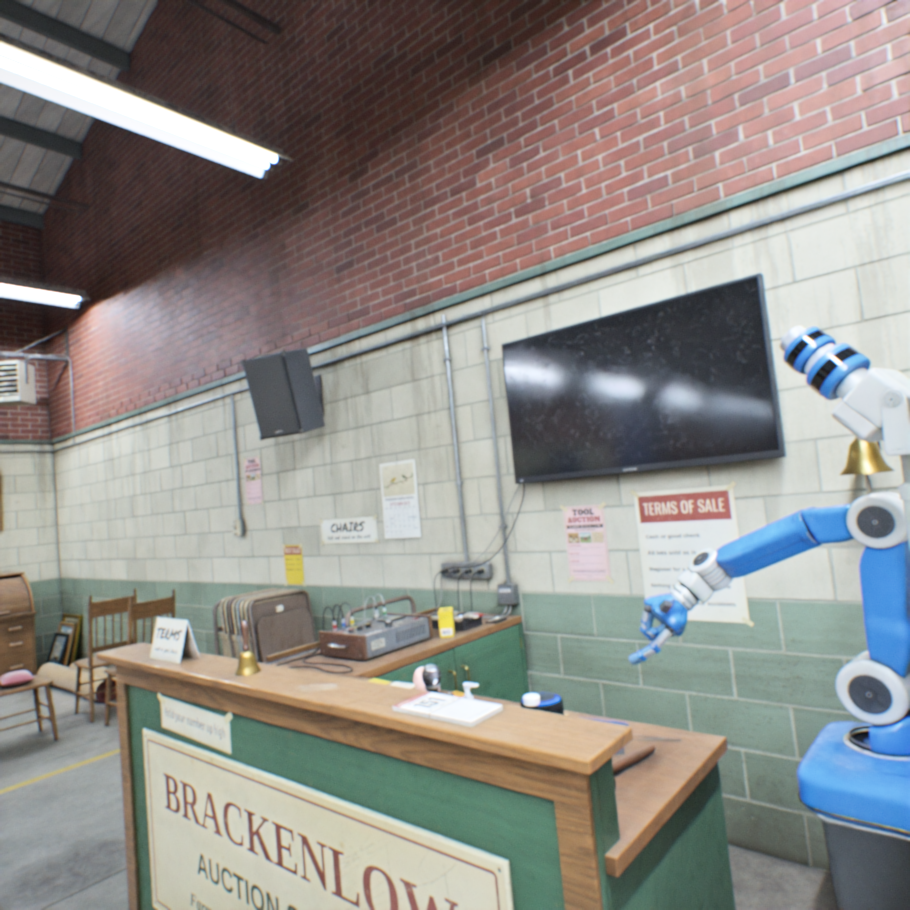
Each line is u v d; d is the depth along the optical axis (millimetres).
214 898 1867
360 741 1444
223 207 5102
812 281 2413
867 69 2299
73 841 3174
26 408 7478
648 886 1198
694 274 2697
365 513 4038
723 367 2540
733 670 2610
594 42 2993
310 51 4361
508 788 1195
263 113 4725
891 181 2235
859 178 2313
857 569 2326
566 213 3096
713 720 2661
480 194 3428
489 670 3001
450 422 3576
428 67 3669
